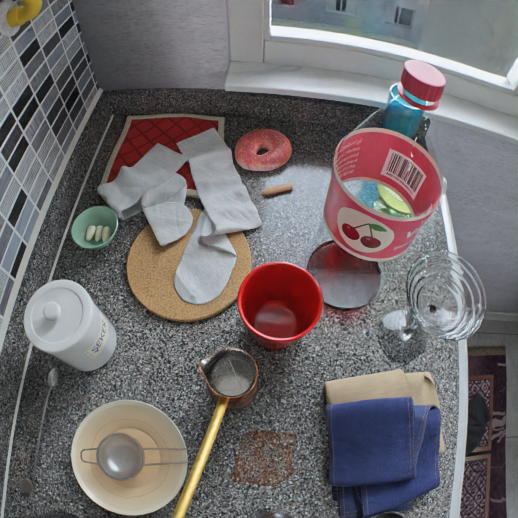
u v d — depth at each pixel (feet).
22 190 1.660
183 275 1.828
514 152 2.072
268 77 2.012
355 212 1.123
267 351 1.686
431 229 1.907
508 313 4.345
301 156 2.154
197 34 1.858
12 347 1.587
